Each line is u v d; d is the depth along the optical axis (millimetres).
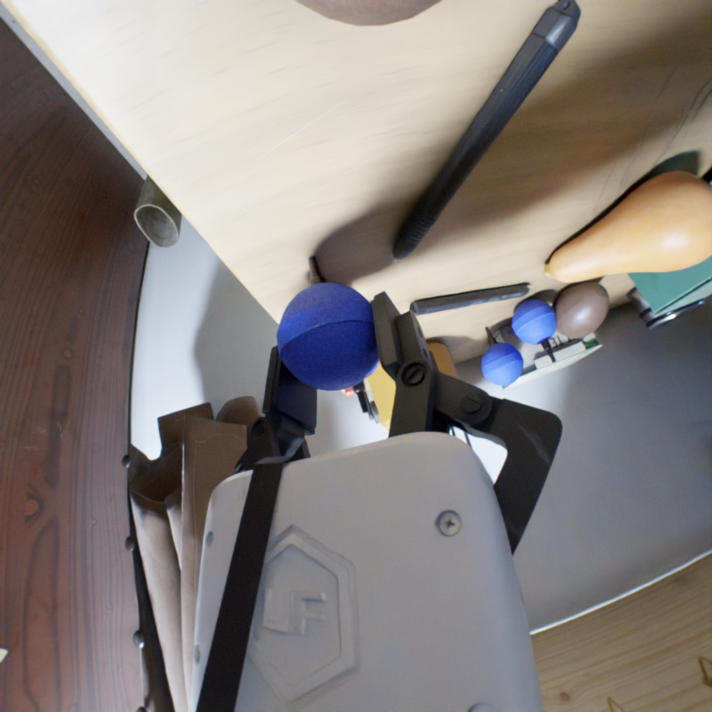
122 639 320
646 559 295
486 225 161
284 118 83
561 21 59
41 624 239
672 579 261
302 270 162
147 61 56
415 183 123
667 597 240
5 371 304
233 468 323
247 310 572
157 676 207
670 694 147
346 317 112
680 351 390
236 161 92
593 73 81
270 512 72
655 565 288
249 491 81
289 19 57
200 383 529
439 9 61
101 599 321
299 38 62
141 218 569
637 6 61
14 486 274
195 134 78
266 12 55
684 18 64
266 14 55
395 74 76
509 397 426
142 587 253
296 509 70
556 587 309
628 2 60
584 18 65
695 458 326
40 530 285
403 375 97
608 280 297
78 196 493
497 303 274
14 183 354
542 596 309
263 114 79
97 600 315
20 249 356
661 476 330
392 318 115
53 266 415
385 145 101
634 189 151
